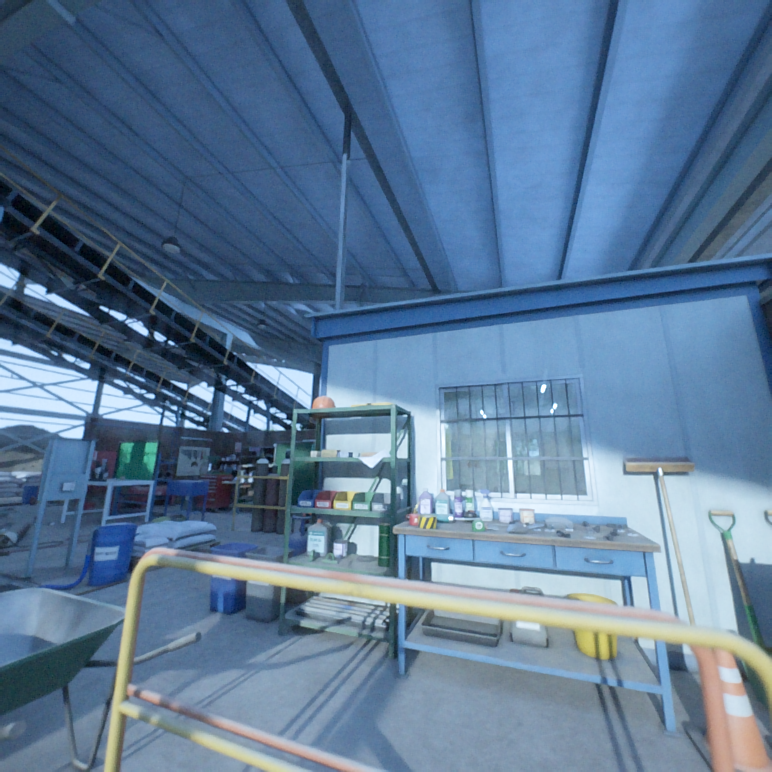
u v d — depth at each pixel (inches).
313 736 63.86
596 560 74.38
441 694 76.26
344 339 140.34
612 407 102.44
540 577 99.58
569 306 112.70
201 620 111.09
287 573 34.18
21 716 66.44
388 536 103.82
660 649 67.50
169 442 430.13
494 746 61.76
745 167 128.96
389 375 130.11
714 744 22.76
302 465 319.48
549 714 69.86
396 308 132.24
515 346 116.19
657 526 92.65
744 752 55.41
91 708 69.57
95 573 139.55
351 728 66.00
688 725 66.12
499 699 74.58
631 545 71.87
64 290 322.64
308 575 35.33
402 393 126.74
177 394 601.19
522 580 100.98
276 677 81.83
